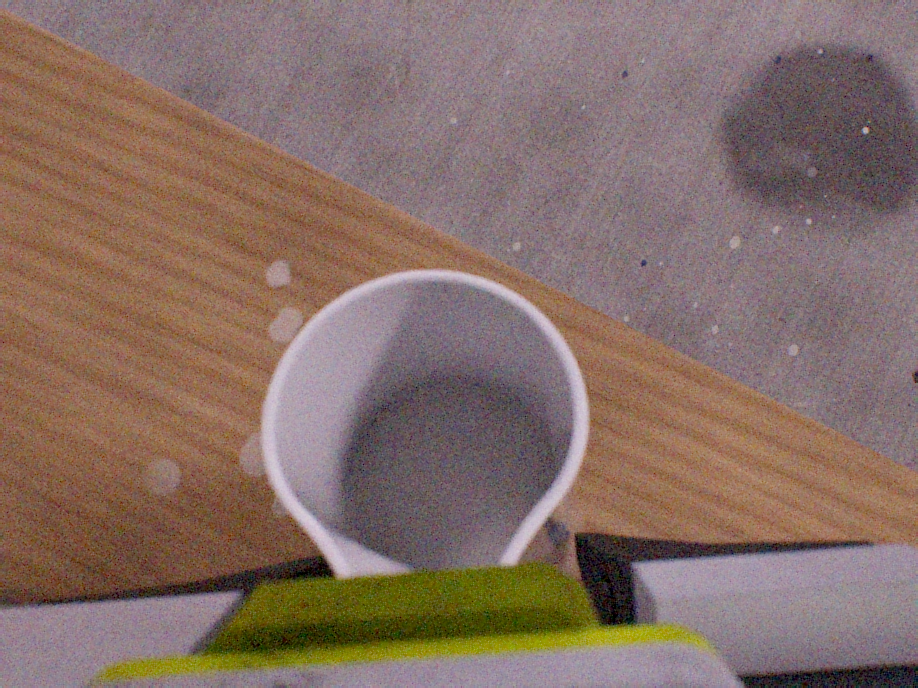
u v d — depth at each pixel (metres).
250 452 0.233
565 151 1.155
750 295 1.128
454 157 1.150
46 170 0.245
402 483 0.138
